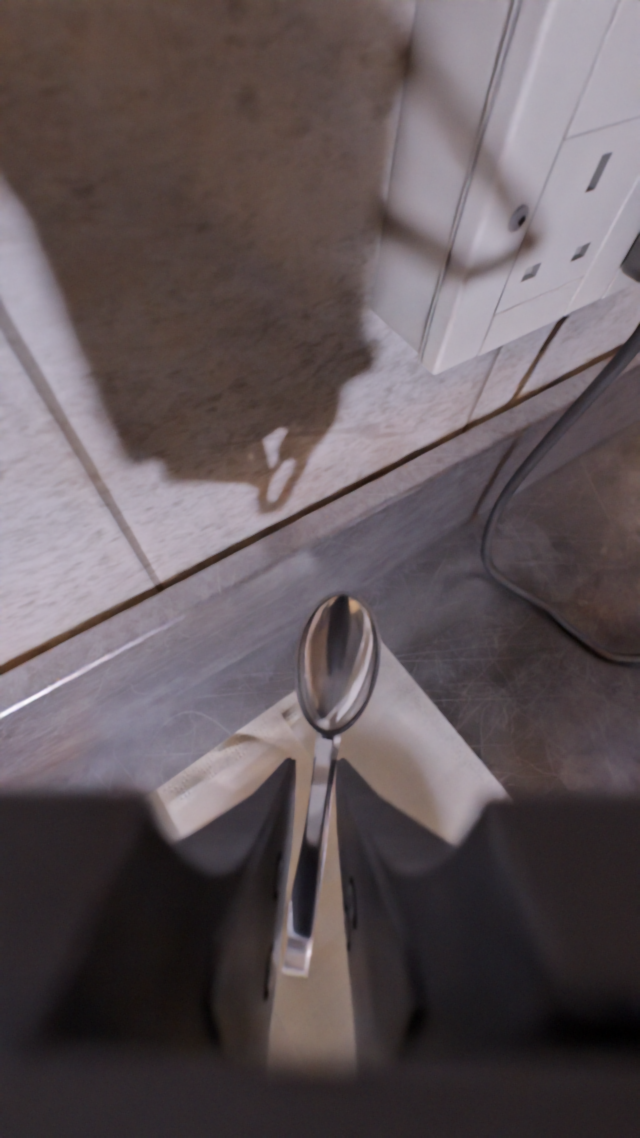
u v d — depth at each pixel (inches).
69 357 4.69
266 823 3.13
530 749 11.46
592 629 13.02
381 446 9.59
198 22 3.39
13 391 4.64
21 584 6.76
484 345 6.09
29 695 7.67
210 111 3.82
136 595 8.68
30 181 3.53
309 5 3.67
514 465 12.63
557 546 14.23
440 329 5.51
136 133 3.67
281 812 3.66
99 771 10.77
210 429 6.53
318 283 5.69
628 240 6.12
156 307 4.80
